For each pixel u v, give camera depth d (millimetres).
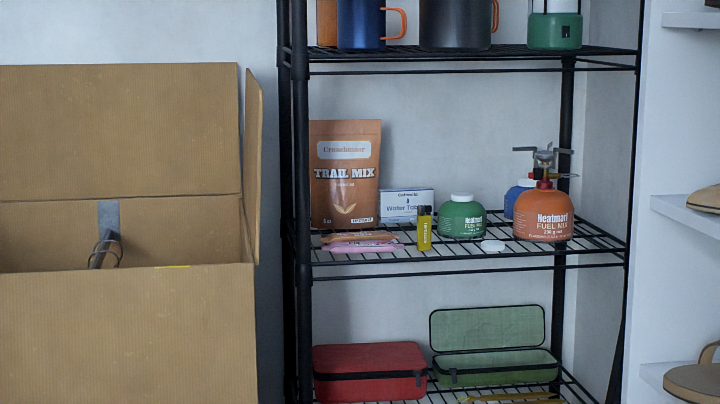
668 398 968
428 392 1846
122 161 1760
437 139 1888
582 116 1927
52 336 1270
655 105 972
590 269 1929
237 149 1790
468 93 1878
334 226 1743
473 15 1526
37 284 1269
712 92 979
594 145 1885
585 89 1916
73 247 1770
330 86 1831
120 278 1286
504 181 1930
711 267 1022
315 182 1736
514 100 1896
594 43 1866
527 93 1898
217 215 1801
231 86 1765
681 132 983
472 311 1926
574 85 1910
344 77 1831
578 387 2018
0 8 1704
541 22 1578
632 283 1015
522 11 1860
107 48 1749
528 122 1911
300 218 1491
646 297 1018
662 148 984
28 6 1711
